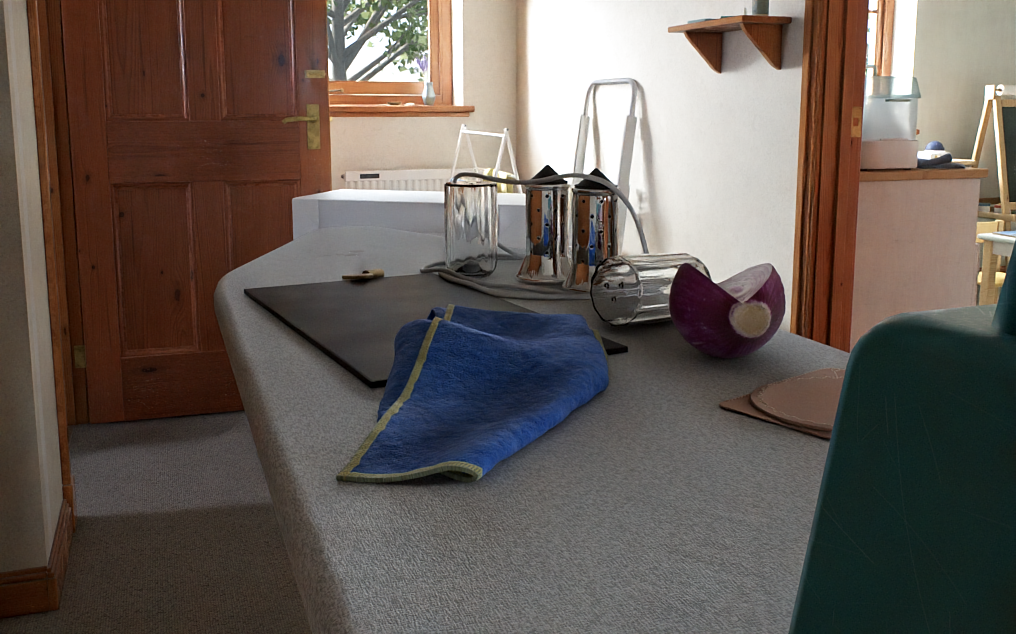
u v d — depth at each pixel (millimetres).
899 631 132
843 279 2591
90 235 3081
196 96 3120
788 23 2600
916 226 2765
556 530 355
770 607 300
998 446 115
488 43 4520
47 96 3010
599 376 516
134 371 3182
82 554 2256
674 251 3259
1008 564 114
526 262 866
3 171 1873
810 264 2557
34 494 1975
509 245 2793
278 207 3262
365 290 805
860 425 138
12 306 1912
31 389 1945
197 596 2061
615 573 322
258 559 2231
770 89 2705
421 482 401
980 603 119
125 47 3046
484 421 464
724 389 534
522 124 4546
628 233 3573
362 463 416
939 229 2796
